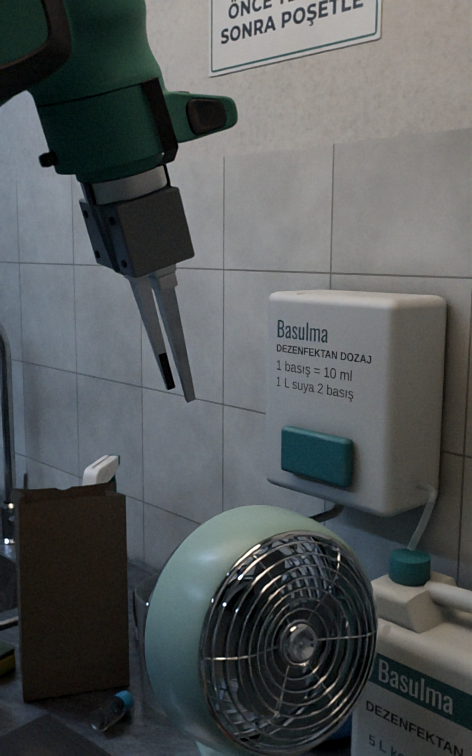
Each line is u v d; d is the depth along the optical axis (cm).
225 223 114.8
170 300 58.3
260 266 110.6
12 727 99.5
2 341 155.2
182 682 66.4
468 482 90.2
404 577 84.4
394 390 84.3
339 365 88.6
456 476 91.3
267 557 74.0
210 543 70.4
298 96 103.5
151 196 54.6
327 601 76.1
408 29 90.7
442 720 78.2
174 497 130.4
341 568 79.8
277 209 107.2
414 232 92.0
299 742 74.3
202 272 119.6
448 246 88.9
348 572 73.0
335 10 97.6
